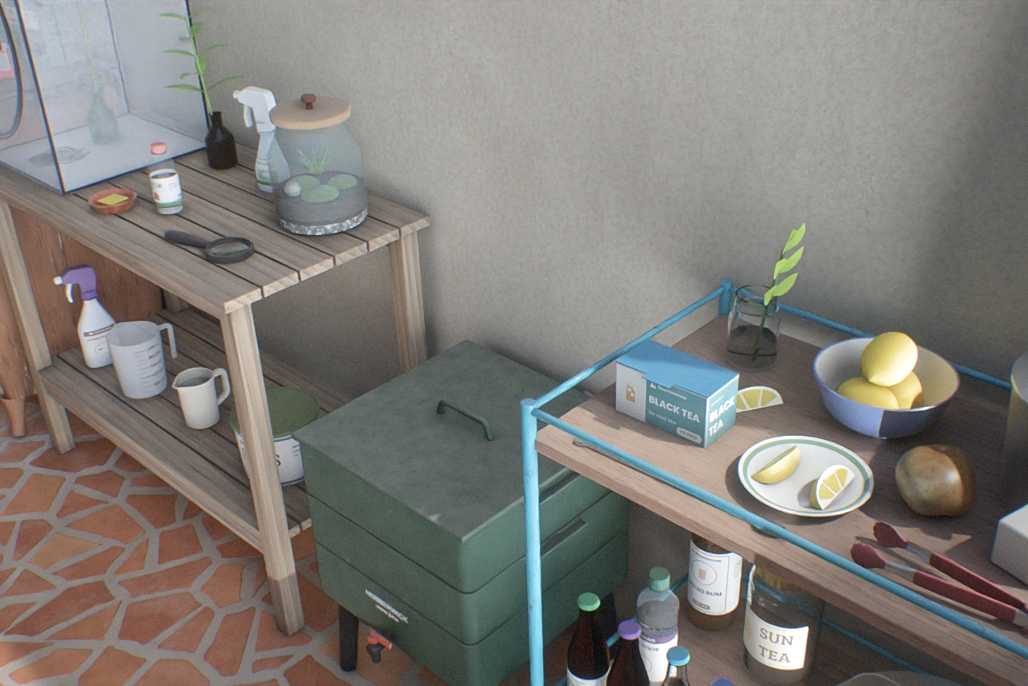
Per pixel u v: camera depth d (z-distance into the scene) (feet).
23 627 7.354
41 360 8.640
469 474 5.714
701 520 4.080
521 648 6.009
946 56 4.278
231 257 6.280
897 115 4.508
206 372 7.891
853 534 3.986
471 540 5.352
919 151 4.502
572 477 5.771
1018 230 4.345
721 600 5.772
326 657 7.041
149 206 7.055
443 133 6.483
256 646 7.137
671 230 5.568
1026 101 4.136
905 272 4.755
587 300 6.184
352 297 7.830
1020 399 3.841
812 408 4.681
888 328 4.919
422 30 6.269
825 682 5.574
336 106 6.470
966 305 4.619
